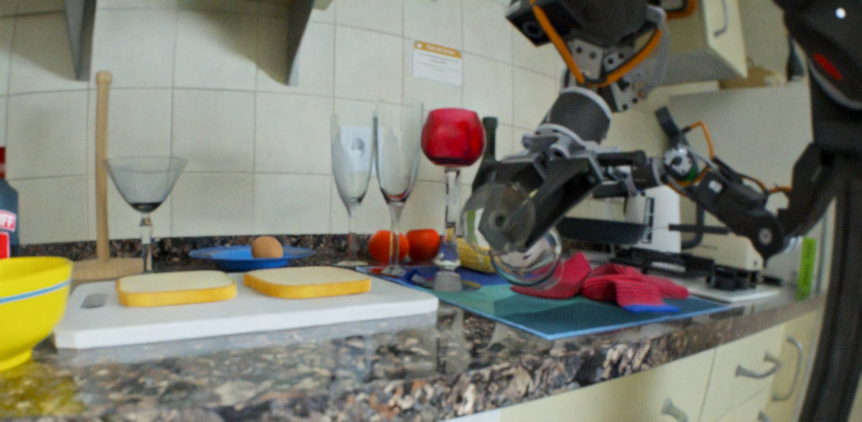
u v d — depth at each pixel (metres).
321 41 0.764
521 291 0.475
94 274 0.535
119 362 0.243
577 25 0.295
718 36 0.743
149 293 0.327
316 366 0.251
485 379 0.252
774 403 0.659
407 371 0.245
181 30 0.673
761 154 0.854
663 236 0.876
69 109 0.636
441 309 0.401
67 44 0.607
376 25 0.793
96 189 0.568
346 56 0.787
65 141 0.646
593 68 0.313
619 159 0.277
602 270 0.466
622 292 0.417
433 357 0.269
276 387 0.219
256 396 0.208
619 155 0.276
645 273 0.657
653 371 0.396
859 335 0.239
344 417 0.223
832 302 0.264
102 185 0.568
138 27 0.645
